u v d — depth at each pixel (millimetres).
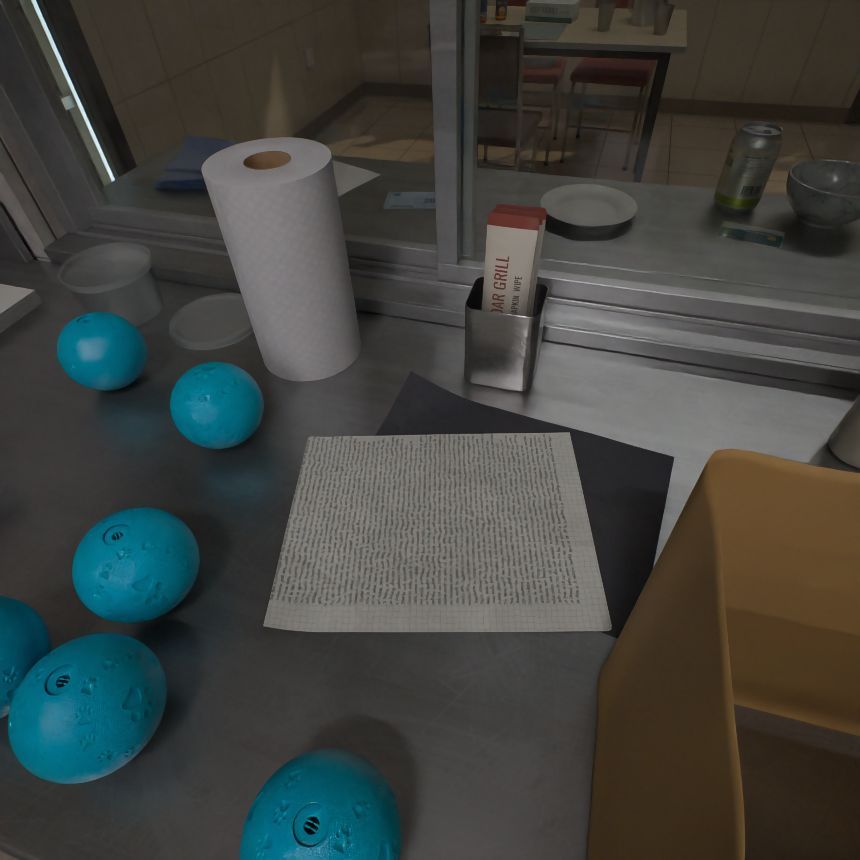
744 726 389
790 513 252
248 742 393
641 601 311
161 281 829
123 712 345
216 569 490
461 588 468
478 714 401
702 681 197
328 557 493
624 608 452
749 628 328
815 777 367
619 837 276
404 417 611
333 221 559
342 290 611
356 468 563
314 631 446
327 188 534
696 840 178
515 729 393
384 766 380
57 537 519
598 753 362
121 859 350
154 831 359
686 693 212
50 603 473
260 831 290
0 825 364
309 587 473
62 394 659
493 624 446
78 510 540
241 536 513
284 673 426
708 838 169
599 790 342
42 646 401
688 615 228
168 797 372
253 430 570
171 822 362
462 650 433
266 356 655
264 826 290
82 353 596
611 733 343
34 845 356
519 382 620
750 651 346
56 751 327
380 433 597
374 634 444
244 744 392
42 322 765
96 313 620
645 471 548
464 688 413
